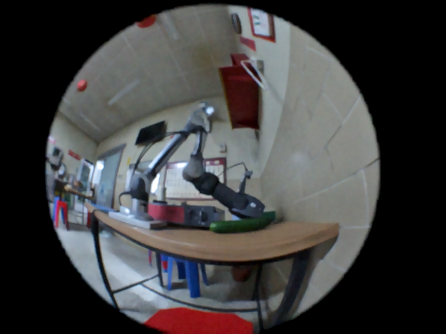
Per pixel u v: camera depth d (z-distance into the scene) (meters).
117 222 0.224
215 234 0.295
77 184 1.089
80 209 1.955
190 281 0.620
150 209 0.446
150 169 0.365
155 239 0.190
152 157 1.983
